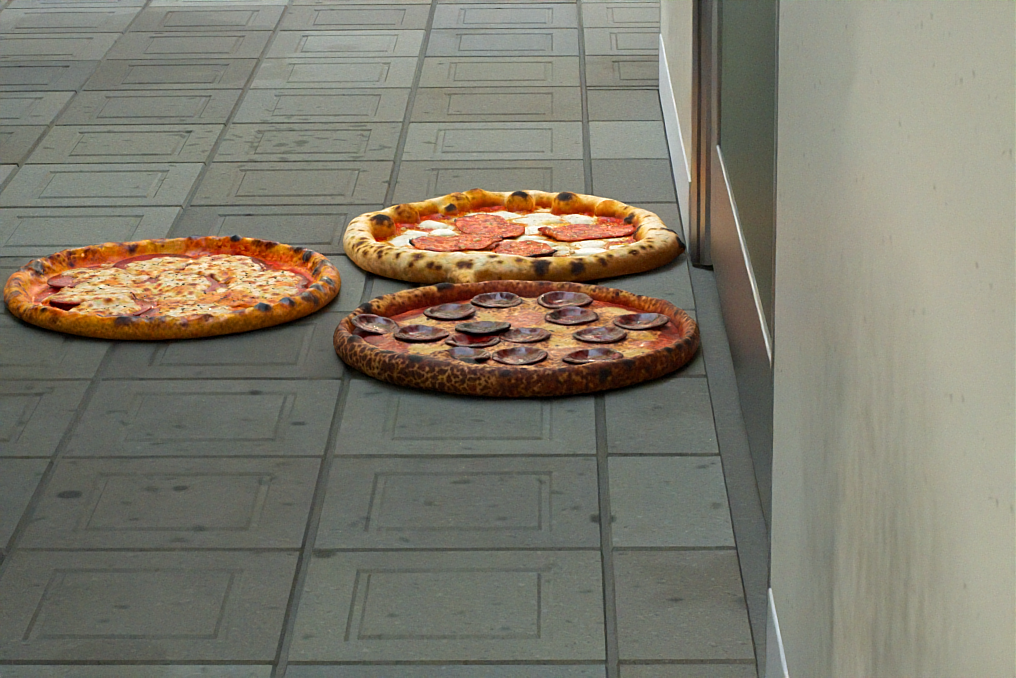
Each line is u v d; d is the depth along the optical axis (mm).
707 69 2648
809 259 1435
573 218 2838
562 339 2429
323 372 2381
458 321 2478
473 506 2065
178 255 2714
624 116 3347
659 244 2683
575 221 2829
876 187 1131
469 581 1922
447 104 3431
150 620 1857
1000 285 814
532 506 2063
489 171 3081
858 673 1207
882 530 1116
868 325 1163
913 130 1012
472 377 2299
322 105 3421
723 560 1956
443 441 2205
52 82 3586
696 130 2672
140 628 1844
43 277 2640
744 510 2062
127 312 2524
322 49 3768
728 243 2397
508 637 1831
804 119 1459
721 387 2346
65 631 1840
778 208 1635
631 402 2296
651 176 3051
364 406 2292
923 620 990
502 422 2250
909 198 1025
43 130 3303
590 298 2536
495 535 2007
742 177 2274
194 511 2058
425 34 3886
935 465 957
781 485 1624
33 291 2606
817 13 1382
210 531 2024
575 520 2035
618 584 1915
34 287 2614
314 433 2227
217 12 4047
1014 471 790
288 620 1868
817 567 1398
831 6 1311
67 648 1813
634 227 2799
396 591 1905
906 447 1037
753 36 2135
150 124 3334
